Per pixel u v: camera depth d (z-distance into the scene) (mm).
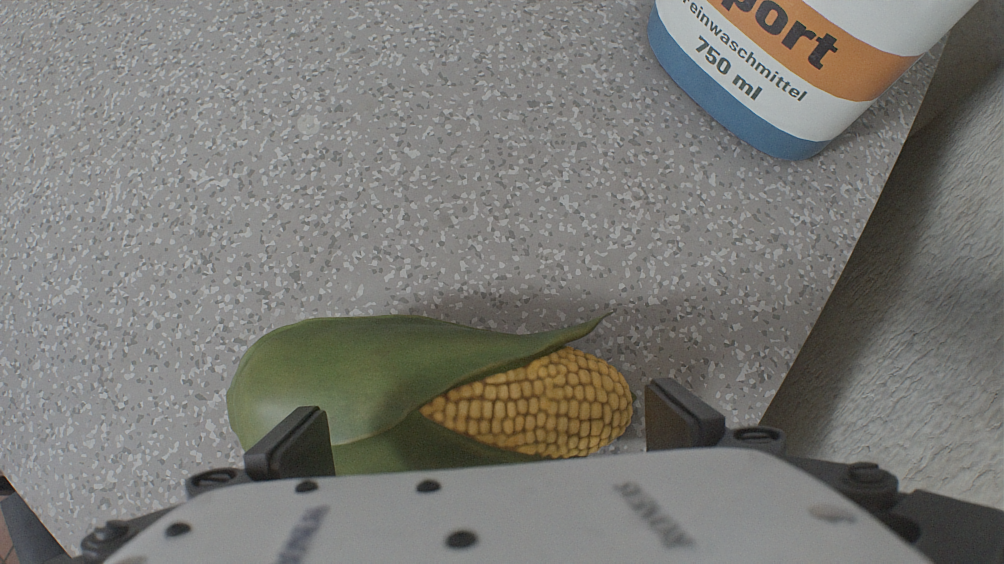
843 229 250
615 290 241
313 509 71
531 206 250
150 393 225
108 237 243
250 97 262
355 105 261
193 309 235
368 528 62
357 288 239
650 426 146
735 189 254
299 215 247
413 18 275
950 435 214
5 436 218
